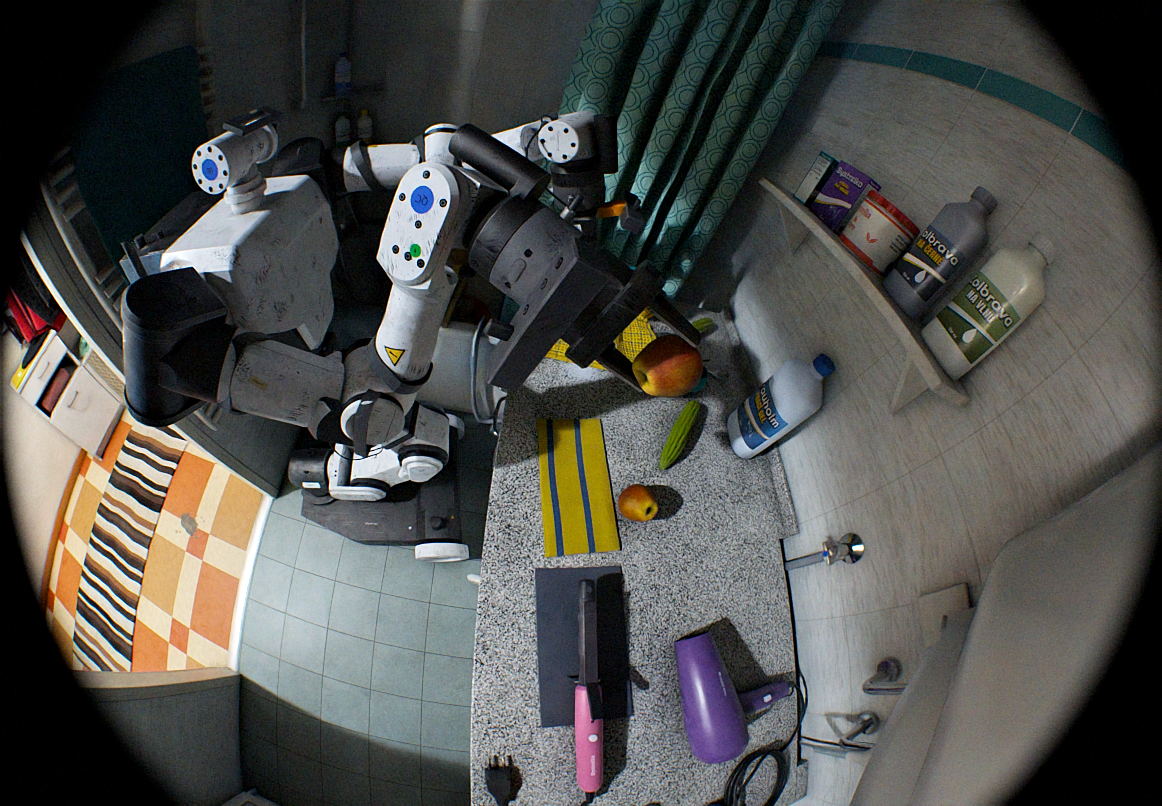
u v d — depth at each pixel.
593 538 0.476
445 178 0.203
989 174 0.189
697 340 0.281
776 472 0.635
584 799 0.230
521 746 0.269
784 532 0.570
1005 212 0.182
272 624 0.707
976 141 0.189
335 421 0.307
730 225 0.963
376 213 1.298
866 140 0.416
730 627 0.435
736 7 0.331
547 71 0.860
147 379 0.137
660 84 0.547
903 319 0.299
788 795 0.233
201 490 0.828
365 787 0.454
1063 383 0.128
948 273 0.252
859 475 0.445
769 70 0.466
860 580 0.381
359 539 0.919
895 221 0.316
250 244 0.230
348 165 0.396
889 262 0.365
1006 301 0.171
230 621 0.618
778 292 0.724
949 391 0.246
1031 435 0.170
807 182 0.507
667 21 0.378
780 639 0.433
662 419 0.652
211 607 0.601
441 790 0.552
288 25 0.319
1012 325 0.172
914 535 0.315
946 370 0.257
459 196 0.214
